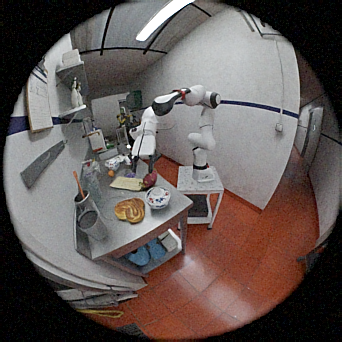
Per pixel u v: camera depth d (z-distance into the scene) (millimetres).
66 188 349
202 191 838
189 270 773
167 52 1348
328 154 607
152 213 473
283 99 556
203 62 1033
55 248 116
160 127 534
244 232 1035
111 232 374
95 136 1379
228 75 904
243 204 1421
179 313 368
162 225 432
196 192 849
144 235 383
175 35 907
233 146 1295
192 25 665
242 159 1247
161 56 1461
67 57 202
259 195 1161
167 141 2548
